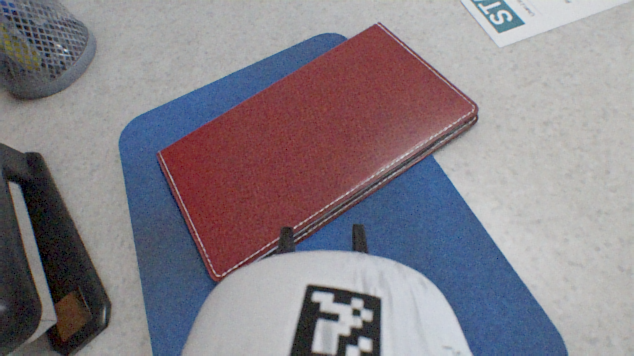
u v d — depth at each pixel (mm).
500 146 172
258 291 73
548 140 169
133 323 165
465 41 205
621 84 175
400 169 169
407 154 165
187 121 211
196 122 209
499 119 178
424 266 150
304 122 183
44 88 242
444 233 155
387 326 63
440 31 211
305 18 238
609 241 145
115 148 216
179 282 166
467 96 174
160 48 251
